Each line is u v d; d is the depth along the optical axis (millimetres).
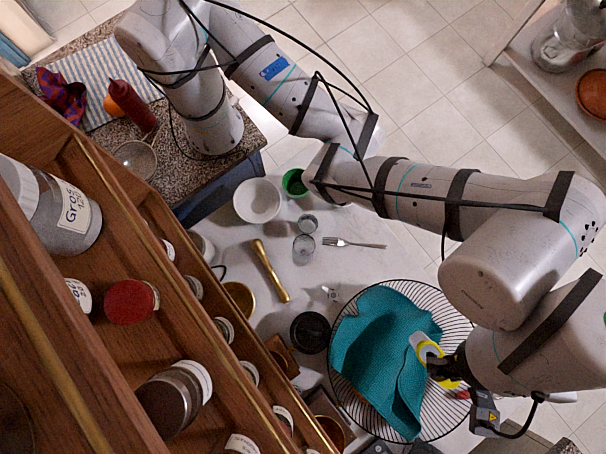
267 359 606
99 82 999
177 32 576
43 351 152
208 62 705
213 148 942
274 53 640
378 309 989
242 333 638
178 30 576
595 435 1630
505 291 349
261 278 1015
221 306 647
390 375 890
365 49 2033
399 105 1963
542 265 365
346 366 951
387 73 2003
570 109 1823
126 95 815
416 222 554
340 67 2009
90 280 419
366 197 600
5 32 1829
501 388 438
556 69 1817
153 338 406
